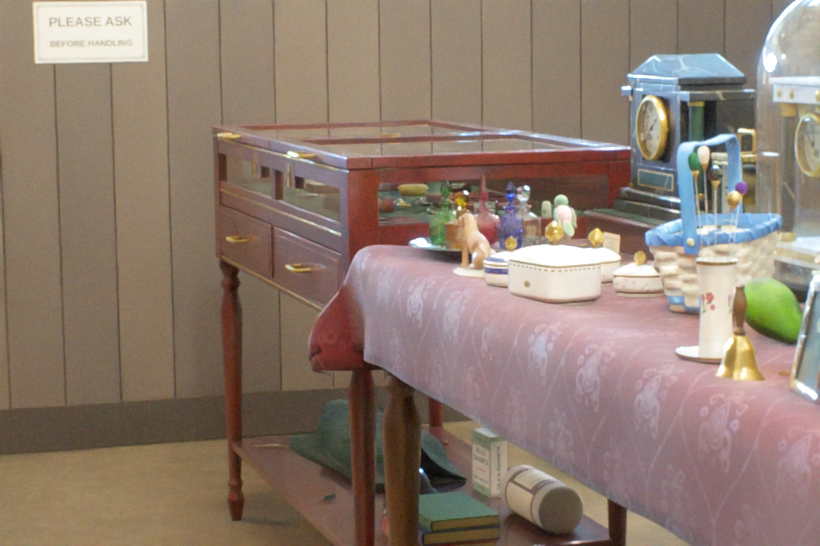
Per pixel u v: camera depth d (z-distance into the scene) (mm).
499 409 2858
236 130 4564
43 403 5678
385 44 5838
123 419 5741
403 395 3541
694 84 3419
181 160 5710
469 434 5849
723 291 2406
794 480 2011
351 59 5815
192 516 4933
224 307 4812
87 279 5674
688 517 2257
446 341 3065
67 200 5634
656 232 2854
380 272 3422
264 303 5824
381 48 5836
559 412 2621
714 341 2412
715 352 2413
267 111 5764
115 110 5643
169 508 5017
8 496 5165
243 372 5829
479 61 5923
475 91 5930
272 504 5044
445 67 5896
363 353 3628
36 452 5684
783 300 2545
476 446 4308
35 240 5621
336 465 4566
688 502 2252
